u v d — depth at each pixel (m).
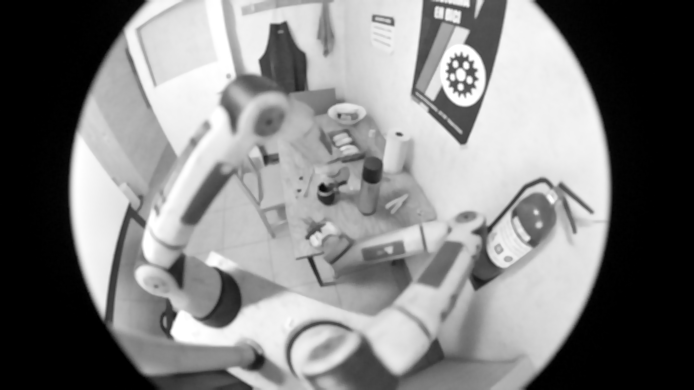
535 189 0.397
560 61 0.200
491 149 0.544
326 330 0.316
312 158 0.520
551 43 0.199
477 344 0.661
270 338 0.390
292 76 1.604
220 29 1.000
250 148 0.301
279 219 1.811
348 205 0.982
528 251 0.355
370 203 0.871
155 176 2.250
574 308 0.221
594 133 0.177
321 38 1.405
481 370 0.494
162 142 2.610
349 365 0.188
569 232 0.281
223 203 1.929
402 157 1.009
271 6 1.113
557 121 0.276
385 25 0.879
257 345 0.369
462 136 0.666
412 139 1.030
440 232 0.452
